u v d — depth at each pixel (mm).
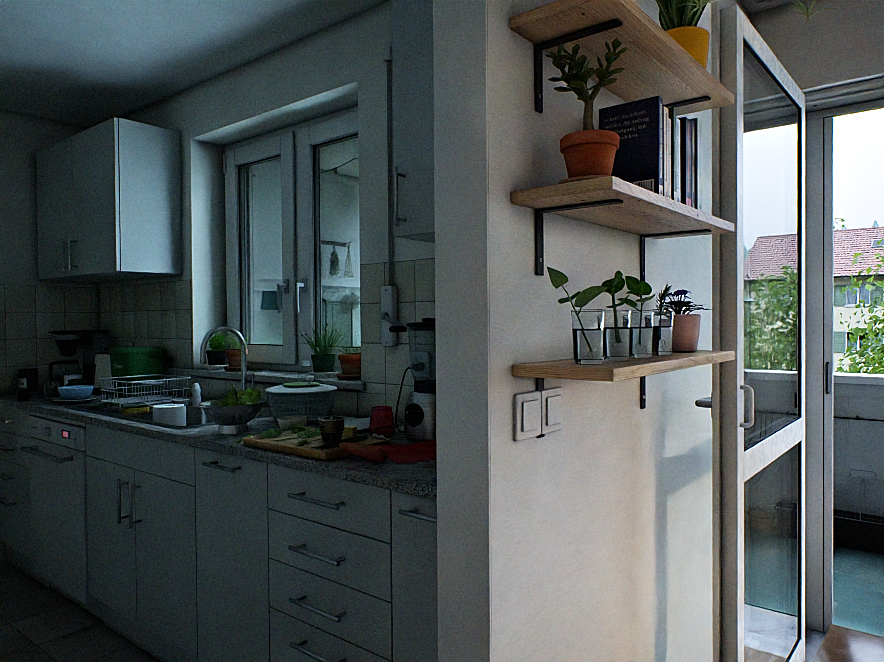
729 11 1693
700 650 2061
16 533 3239
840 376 3751
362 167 2467
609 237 1530
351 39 2494
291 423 2126
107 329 3854
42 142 3687
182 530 2227
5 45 2718
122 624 2666
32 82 3137
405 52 1876
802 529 2365
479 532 1164
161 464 2310
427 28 1822
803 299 2365
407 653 1571
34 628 2735
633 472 1645
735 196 1691
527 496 1250
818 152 2619
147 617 2395
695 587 2021
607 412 1525
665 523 1819
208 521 2122
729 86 1696
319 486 1767
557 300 1338
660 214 1341
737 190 1690
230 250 3327
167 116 3373
